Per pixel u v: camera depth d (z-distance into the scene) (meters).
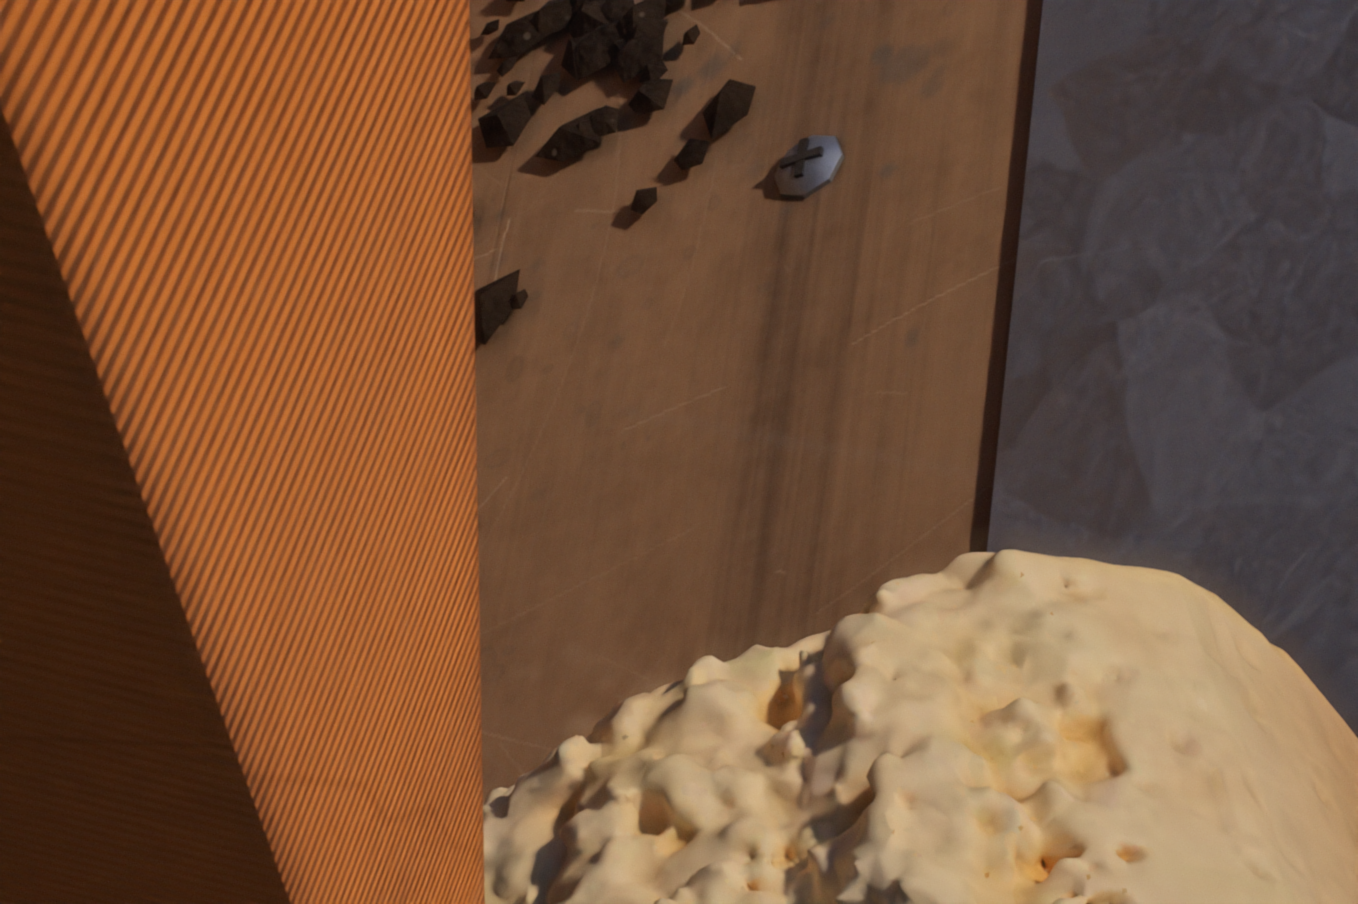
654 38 0.311
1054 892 0.142
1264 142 0.265
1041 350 0.266
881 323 0.278
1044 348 0.266
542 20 0.320
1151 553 0.249
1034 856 0.144
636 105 0.307
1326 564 0.240
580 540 0.283
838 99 0.296
